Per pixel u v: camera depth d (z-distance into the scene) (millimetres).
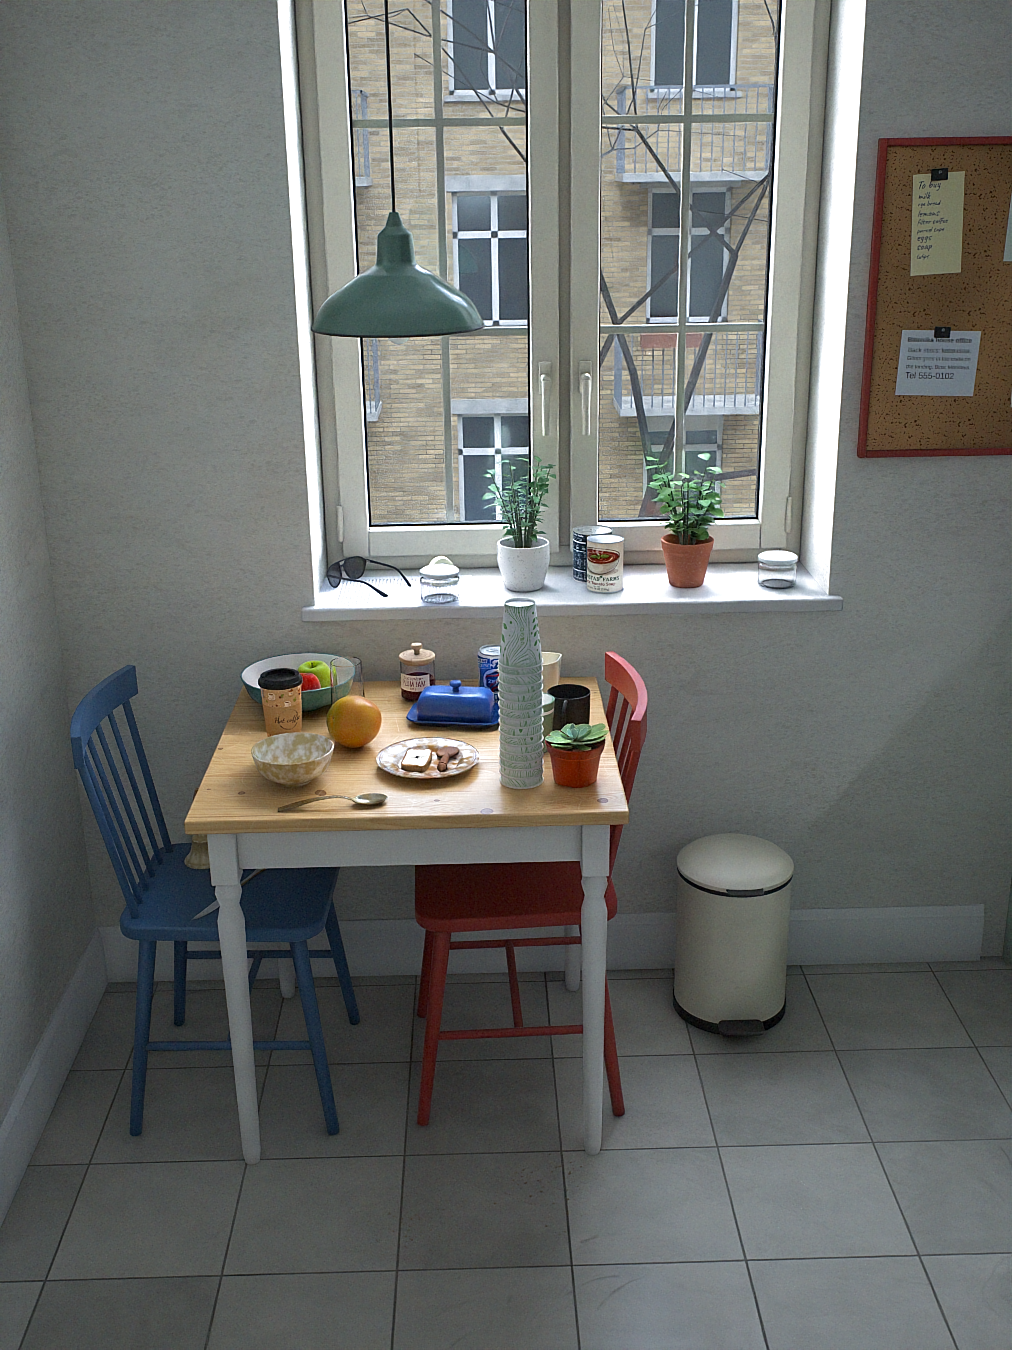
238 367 2870
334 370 3121
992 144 2744
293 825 2426
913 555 3036
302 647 3072
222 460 2933
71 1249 2502
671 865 3270
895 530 3016
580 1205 2588
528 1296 2383
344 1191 2632
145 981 2709
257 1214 2578
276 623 3053
